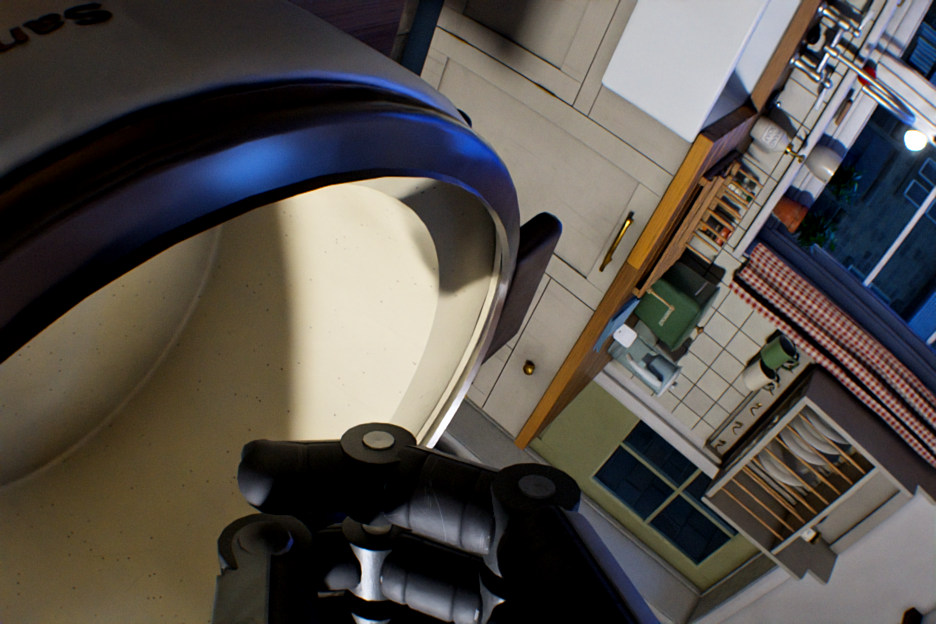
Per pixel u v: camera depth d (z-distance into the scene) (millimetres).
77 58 75
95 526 254
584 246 1740
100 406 269
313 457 134
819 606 2474
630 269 1652
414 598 141
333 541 145
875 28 1424
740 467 2144
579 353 1882
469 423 3554
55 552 236
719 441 2425
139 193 71
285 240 246
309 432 273
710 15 1201
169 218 76
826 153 1761
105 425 278
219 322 280
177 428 281
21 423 229
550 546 114
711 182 1499
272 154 85
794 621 2600
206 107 80
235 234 261
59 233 64
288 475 131
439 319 225
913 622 2092
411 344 238
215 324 281
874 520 2104
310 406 271
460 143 126
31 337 65
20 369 213
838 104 1614
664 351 2435
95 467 268
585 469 3373
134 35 83
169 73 79
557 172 1683
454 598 138
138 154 70
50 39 77
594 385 3083
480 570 139
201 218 80
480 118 1746
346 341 255
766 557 2749
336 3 290
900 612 2200
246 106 83
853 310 2048
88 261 69
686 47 1272
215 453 279
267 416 277
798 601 2540
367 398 260
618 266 1694
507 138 1726
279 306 265
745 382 2147
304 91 92
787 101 1726
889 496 2046
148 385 286
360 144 100
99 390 262
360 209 198
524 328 2004
